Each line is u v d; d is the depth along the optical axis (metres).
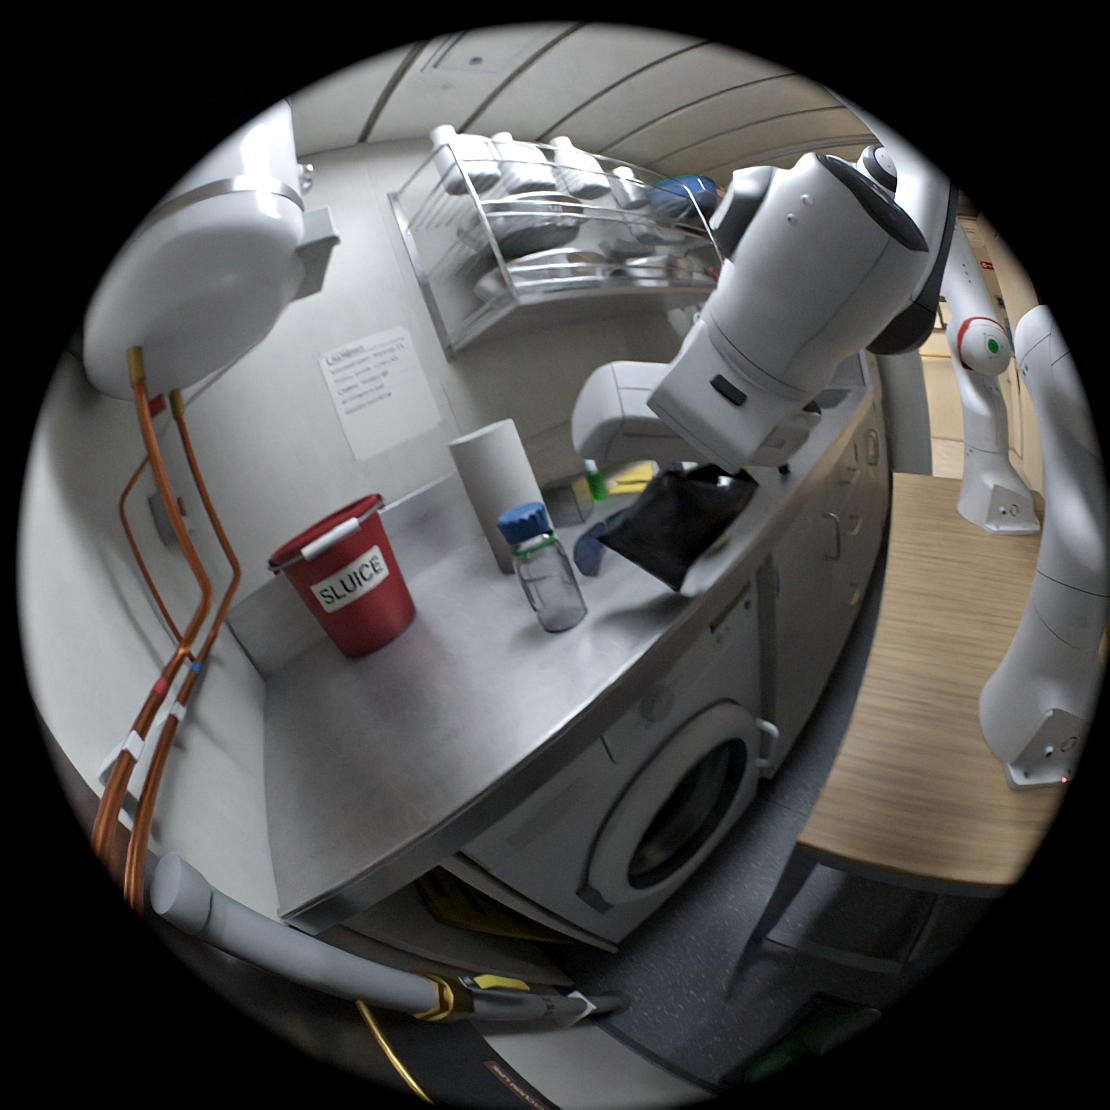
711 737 0.541
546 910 0.492
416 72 0.215
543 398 0.961
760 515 0.552
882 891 0.479
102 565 0.189
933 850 0.141
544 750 0.320
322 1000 0.110
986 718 0.189
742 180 0.125
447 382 0.802
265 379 0.551
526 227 0.581
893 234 0.068
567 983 0.564
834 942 0.432
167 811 0.142
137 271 0.090
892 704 0.290
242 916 0.102
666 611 0.434
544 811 0.401
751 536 0.493
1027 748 0.116
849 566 1.034
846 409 0.958
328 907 0.200
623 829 0.469
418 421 0.780
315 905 0.192
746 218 0.135
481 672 0.448
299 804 0.311
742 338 0.169
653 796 0.481
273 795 0.327
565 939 0.683
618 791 0.495
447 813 0.270
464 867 0.339
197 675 0.310
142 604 0.267
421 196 0.613
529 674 0.418
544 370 0.947
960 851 0.119
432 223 0.661
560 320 0.835
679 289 0.794
